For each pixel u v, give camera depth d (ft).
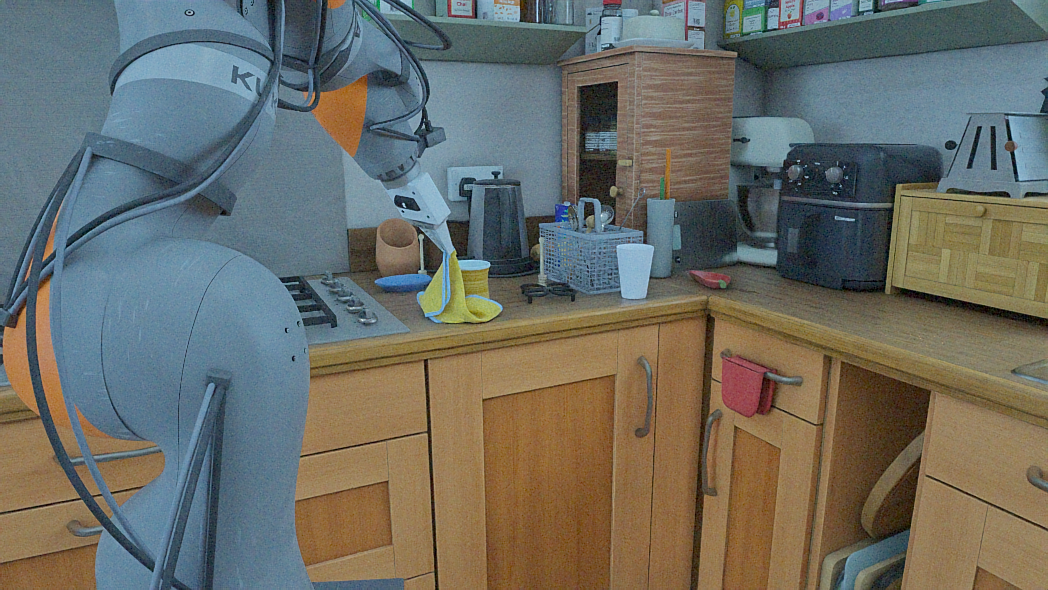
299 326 1.853
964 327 3.761
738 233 6.117
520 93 5.913
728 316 4.476
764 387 4.202
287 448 1.829
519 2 5.099
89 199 1.708
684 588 5.184
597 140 5.964
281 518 1.902
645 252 4.403
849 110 5.708
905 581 3.565
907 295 4.540
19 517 3.074
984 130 3.977
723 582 4.878
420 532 4.044
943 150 5.006
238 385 1.654
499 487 4.262
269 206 5.170
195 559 1.719
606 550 4.770
